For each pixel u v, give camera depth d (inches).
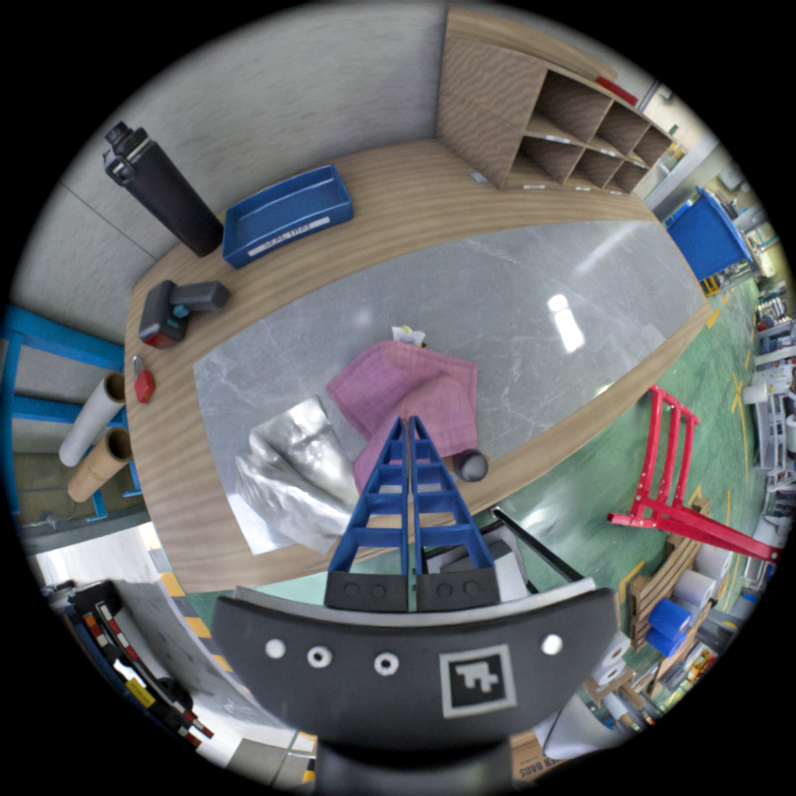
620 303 10.09
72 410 12.16
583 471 38.47
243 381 9.46
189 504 8.75
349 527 3.04
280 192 10.54
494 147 8.82
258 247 9.69
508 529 29.19
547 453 9.14
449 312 9.83
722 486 35.58
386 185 11.20
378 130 10.73
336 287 10.02
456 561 28.47
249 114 5.77
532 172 11.25
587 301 10.03
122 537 34.67
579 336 9.74
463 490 8.98
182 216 7.15
